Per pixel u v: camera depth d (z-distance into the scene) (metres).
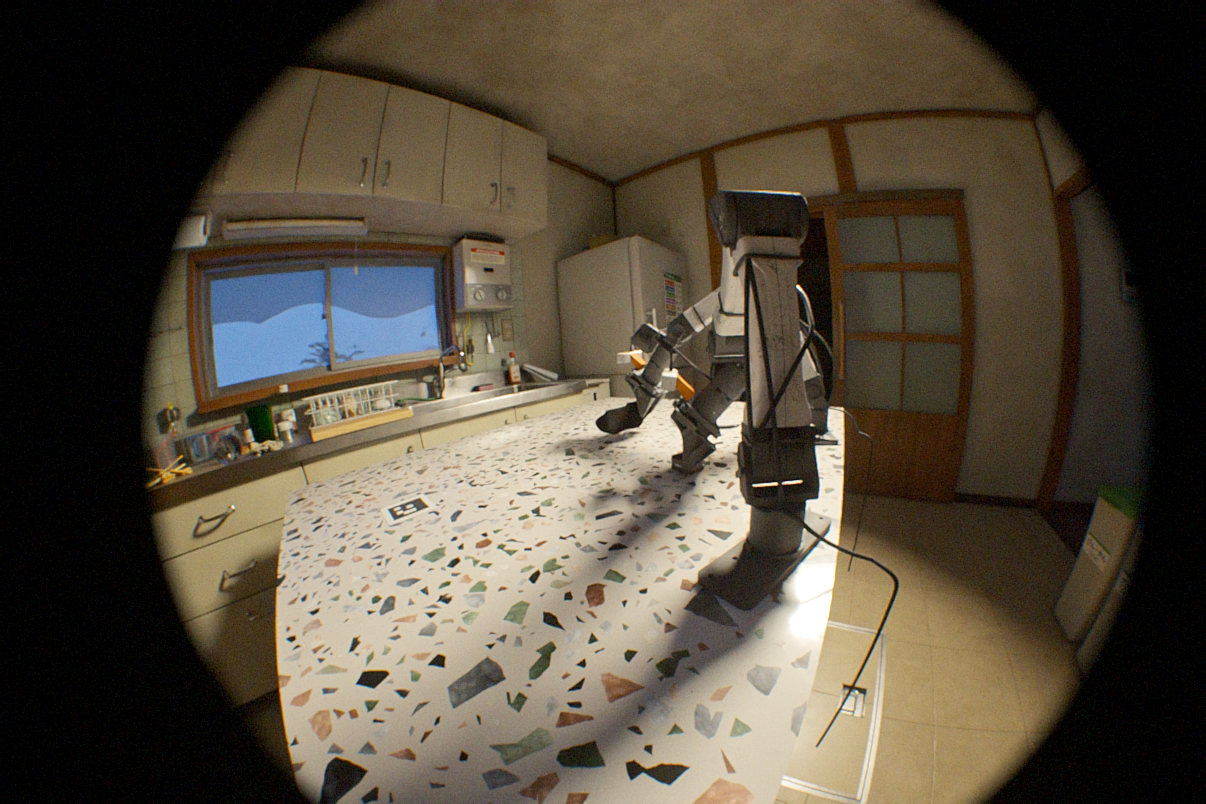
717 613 0.261
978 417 1.400
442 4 0.482
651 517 0.448
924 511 1.541
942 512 1.480
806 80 1.101
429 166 0.970
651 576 0.322
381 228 1.092
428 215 1.132
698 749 0.140
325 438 0.690
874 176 1.413
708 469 0.610
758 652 0.212
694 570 0.326
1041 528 1.013
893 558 1.231
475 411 1.157
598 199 2.376
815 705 0.669
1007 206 0.969
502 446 0.861
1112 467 0.782
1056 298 0.925
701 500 0.488
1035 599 0.664
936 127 1.054
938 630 0.771
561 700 0.179
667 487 0.544
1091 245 0.661
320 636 0.185
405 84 0.835
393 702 0.148
